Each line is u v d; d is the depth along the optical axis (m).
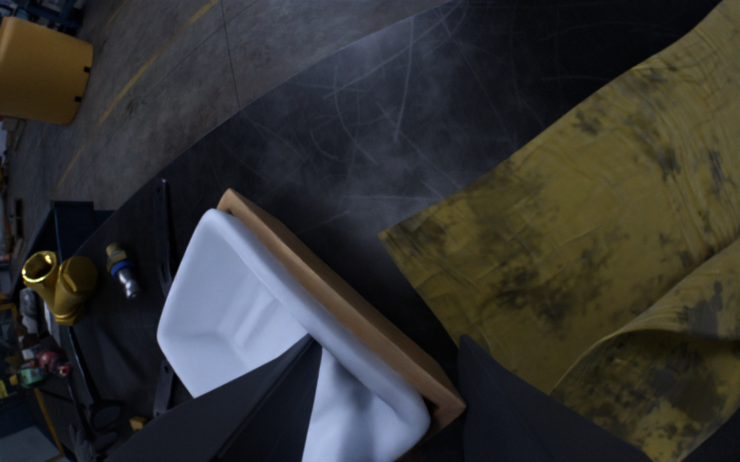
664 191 0.089
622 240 0.097
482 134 0.116
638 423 0.091
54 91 1.729
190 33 1.403
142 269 0.201
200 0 1.380
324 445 0.116
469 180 0.119
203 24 1.363
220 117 1.314
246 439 0.050
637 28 0.085
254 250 0.098
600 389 0.100
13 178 3.686
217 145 0.165
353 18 1.058
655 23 0.081
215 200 0.167
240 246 0.098
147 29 1.590
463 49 0.115
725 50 0.067
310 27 1.126
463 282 0.121
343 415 0.116
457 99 0.118
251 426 0.053
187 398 0.193
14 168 3.652
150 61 1.552
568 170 0.104
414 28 0.122
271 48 1.198
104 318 0.238
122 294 0.217
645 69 0.086
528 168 0.109
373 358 0.090
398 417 0.085
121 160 1.677
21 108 1.556
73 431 0.457
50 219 0.435
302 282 0.103
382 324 0.108
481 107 0.115
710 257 0.081
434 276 0.125
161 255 0.177
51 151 2.413
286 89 0.147
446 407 0.086
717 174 0.077
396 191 0.130
